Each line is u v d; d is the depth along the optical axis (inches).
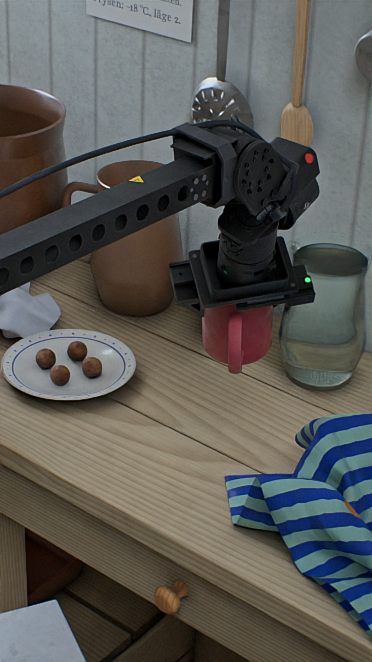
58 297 72.15
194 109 68.00
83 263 76.06
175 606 54.70
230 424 61.40
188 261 52.26
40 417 61.32
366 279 66.48
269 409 62.70
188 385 64.39
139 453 58.99
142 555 56.79
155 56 70.02
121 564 58.11
